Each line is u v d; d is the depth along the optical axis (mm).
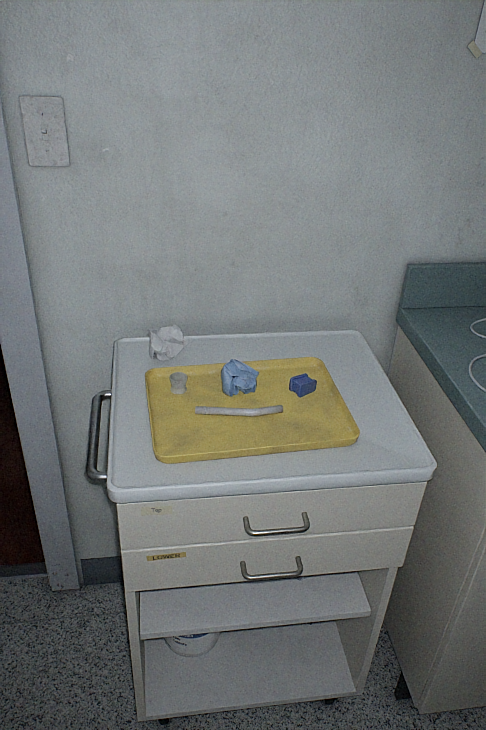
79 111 1064
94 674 1536
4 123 1047
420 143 1178
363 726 1461
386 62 1089
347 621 1434
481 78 1126
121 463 974
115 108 1069
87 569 1717
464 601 1158
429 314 1344
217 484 939
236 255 1255
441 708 1383
